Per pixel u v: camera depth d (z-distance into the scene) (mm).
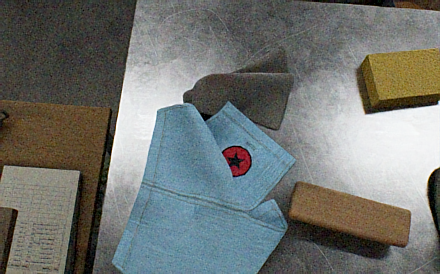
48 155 1227
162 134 793
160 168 769
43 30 2386
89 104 2207
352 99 829
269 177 758
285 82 823
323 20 901
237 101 788
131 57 865
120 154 784
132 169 773
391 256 712
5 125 1263
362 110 820
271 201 747
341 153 786
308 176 768
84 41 2358
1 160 1220
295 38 884
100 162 1220
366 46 877
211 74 768
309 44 878
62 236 1114
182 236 722
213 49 873
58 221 1130
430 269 702
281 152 783
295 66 858
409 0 2414
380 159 781
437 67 808
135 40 881
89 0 2468
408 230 683
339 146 791
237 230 711
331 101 827
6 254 680
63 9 2443
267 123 805
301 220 697
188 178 762
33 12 2435
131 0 2468
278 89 822
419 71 804
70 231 1121
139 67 856
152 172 761
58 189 1165
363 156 783
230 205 715
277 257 712
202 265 701
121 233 728
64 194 1160
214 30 891
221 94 764
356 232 683
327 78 847
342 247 718
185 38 883
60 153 1230
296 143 793
